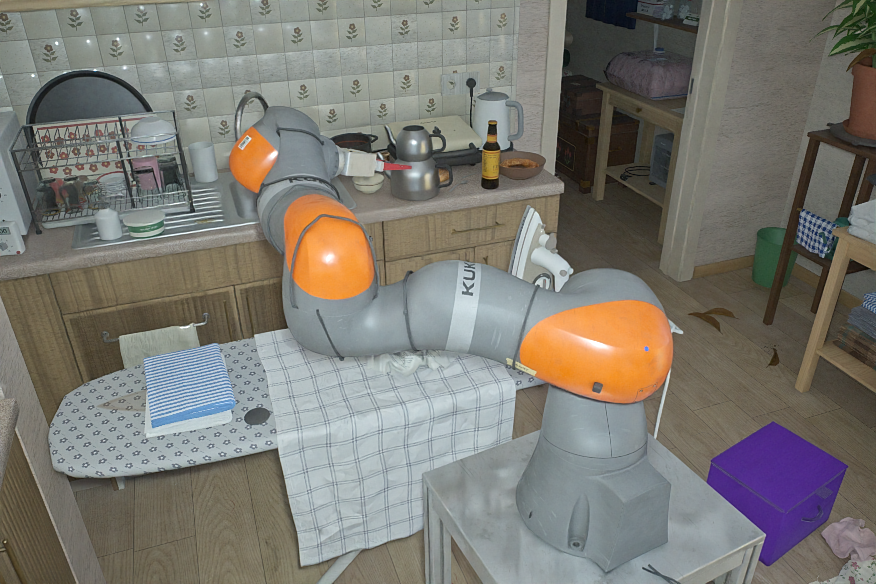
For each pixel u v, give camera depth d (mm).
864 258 2509
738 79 3258
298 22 2480
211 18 2379
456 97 2814
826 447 2610
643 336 941
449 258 2469
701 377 2992
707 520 1194
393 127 2622
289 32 2485
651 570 1108
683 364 3075
